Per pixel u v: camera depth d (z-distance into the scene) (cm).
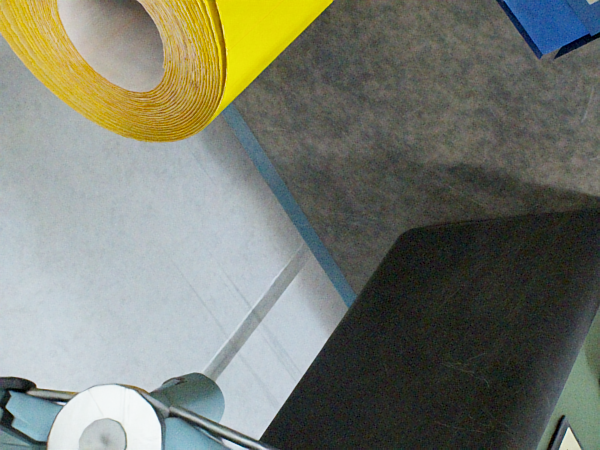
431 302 37.7
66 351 46.4
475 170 40.1
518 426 29.8
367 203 45.4
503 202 40.5
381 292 40.5
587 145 36.1
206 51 26.8
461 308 36.2
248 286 56.1
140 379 49.6
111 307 48.7
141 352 49.8
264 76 43.0
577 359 33.7
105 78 30.3
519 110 36.6
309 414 35.7
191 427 13.6
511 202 40.3
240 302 55.5
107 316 48.4
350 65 39.7
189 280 52.7
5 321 44.1
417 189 42.8
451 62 36.8
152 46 31.7
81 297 47.4
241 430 54.7
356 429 33.4
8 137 45.1
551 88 35.1
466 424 30.5
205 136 54.6
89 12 30.4
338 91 41.2
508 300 35.0
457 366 33.3
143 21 32.0
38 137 46.3
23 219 45.3
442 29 35.9
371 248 47.7
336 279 51.9
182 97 28.9
